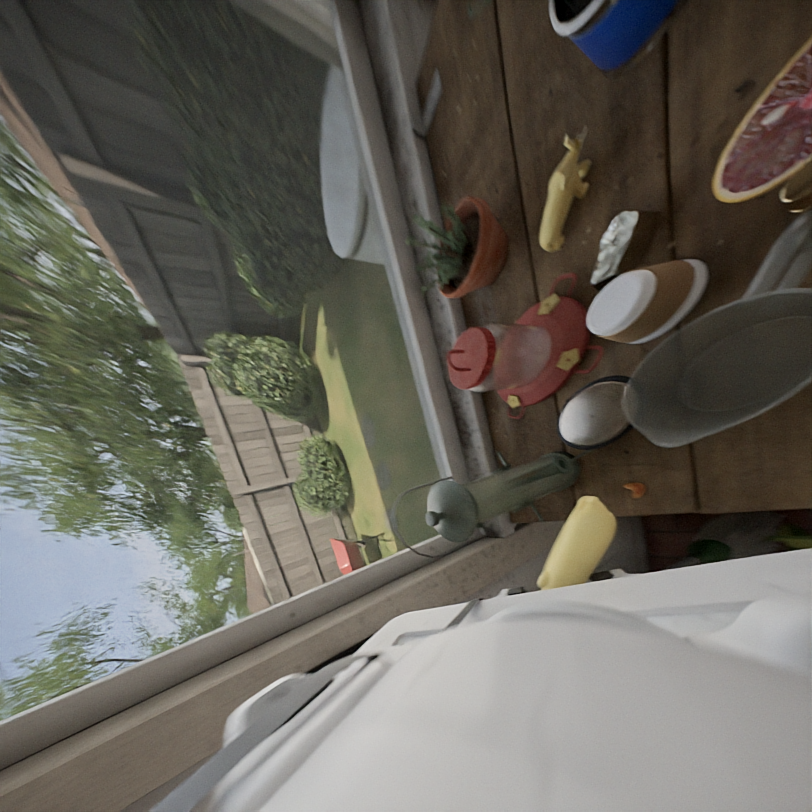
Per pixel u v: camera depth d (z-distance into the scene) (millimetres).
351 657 54
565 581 124
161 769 274
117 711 296
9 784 235
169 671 317
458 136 389
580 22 215
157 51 356
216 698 296
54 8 318
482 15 331
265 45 416
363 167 489
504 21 316
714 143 225
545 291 351
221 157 384
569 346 327
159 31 358
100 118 329
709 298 244
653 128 247
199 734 289
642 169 257
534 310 351
